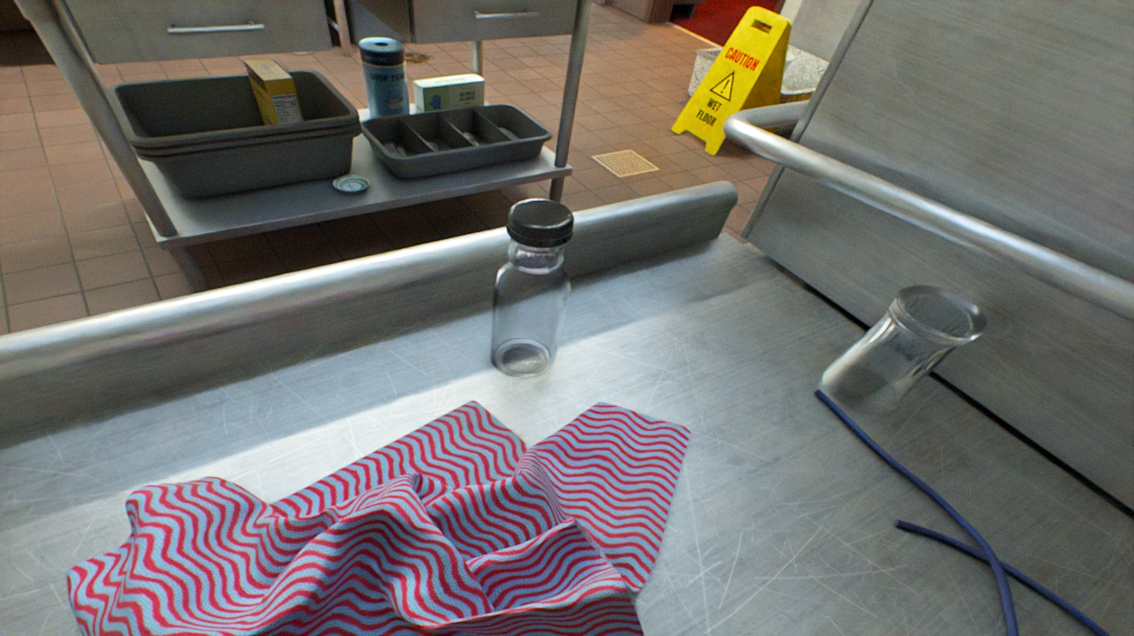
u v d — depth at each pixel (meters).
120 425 0.409
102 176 1.964
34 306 1.523
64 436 0.398
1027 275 0.444
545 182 2.271
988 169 0.436
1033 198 0.420
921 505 0.438
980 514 0.438
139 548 0.312
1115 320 0.411
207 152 1.450
